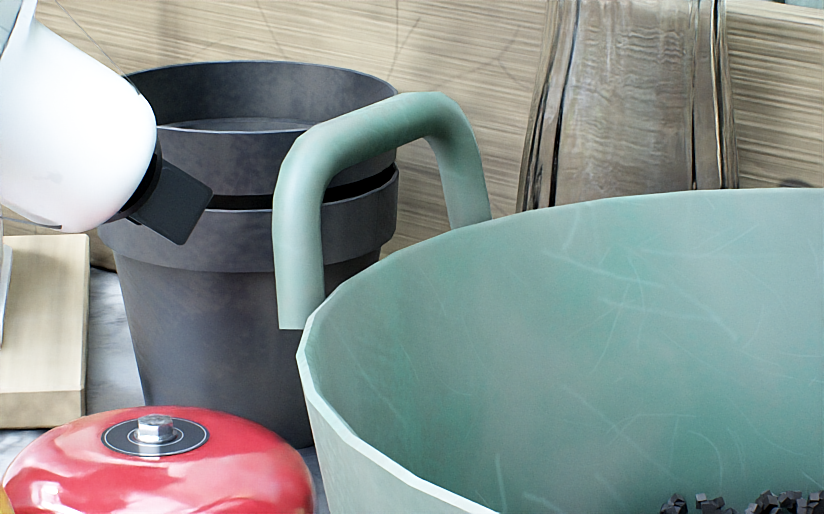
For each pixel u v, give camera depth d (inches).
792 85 32.58
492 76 35.83
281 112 36.44
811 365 29.44
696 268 29.19
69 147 27.96
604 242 28.75
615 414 28.99
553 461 28.59
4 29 27.55
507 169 36.04
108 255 42.18
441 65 36.41
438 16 36.24
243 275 33.04
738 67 33.06
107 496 28.01
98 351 38.46
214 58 39.44
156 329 33.93
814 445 29.54
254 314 33.33
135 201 28.95
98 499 28.00
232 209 32.79
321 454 22.62
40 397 35.05
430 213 37.21
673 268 29.09
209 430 29.52
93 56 41.28
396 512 21.00
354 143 25.64
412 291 26.83
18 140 27.77
